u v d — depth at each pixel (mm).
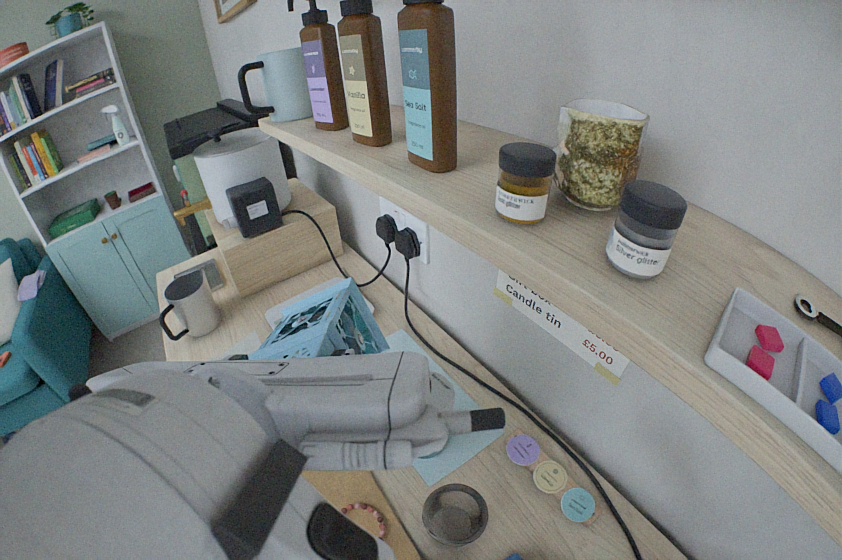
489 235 206
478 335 591
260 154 698
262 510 82
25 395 1209
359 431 141
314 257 840
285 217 788
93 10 1116
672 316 136
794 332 100
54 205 1561
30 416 1255
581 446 446
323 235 799
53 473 55
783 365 96
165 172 1859
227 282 853
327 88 389
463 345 649
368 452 126
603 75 238
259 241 744
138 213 1611
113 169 1663
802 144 115
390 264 787
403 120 433
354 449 127
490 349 574
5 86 1102
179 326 745
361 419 140
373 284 781
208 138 896
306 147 412
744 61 129
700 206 211
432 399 391
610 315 147
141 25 1367
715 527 244
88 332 1683
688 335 126
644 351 135
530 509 386
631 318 140
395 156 326
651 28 179
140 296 1833
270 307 761
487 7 298
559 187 221
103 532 51
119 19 1288
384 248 780
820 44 69
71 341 1444
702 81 167
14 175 1212
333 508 114
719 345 116
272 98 489
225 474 87
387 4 418
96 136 1524
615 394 363
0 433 1183
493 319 535
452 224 232
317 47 360
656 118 215
